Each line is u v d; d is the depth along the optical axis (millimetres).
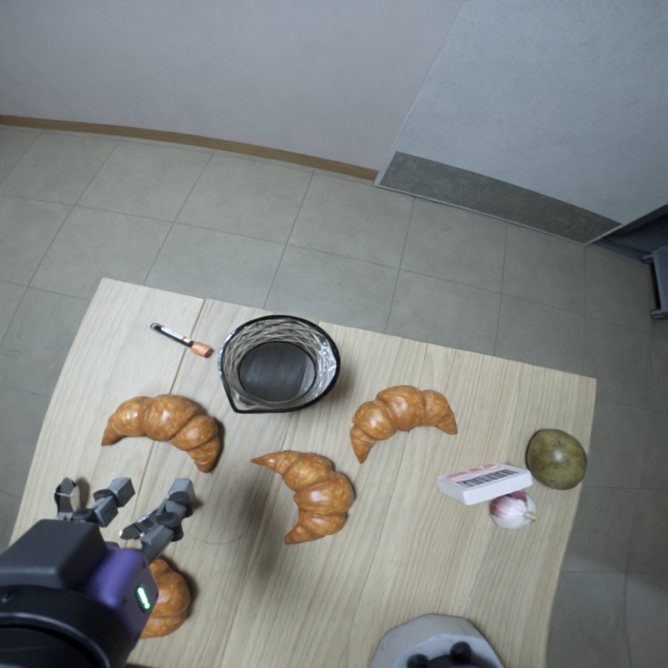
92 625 101
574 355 1459
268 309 1336
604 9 618
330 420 425
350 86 1054
